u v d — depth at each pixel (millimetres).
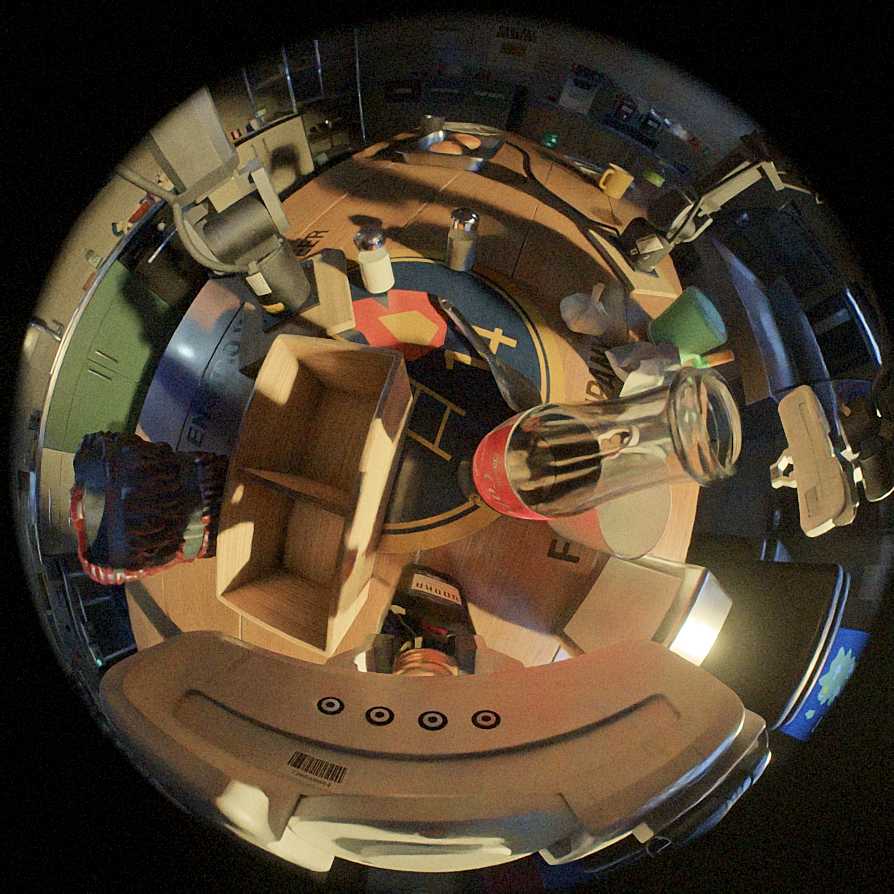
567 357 265
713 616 103
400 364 142
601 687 51
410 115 789
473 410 245
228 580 120
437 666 86
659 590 137
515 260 281
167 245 351
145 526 62
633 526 189
